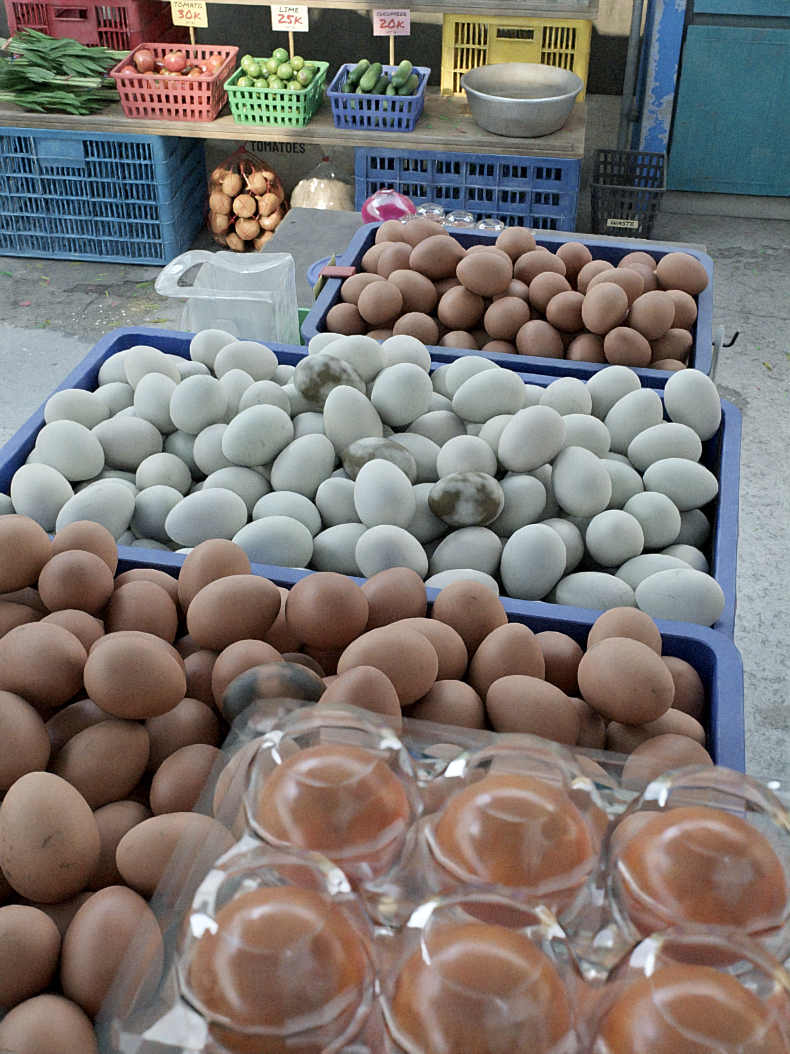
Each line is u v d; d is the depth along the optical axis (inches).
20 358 124.39
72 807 21.76
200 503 35.87
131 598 28.14
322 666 29.06
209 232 149.75
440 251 50.16
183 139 140.99
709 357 46.66
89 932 20.08
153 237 148.36
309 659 28.04
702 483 38.92
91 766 23.63
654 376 45.51
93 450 39.63
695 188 151.93
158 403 41.63
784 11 138.74
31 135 134.32
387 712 23.52
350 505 37.07
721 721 26.78
